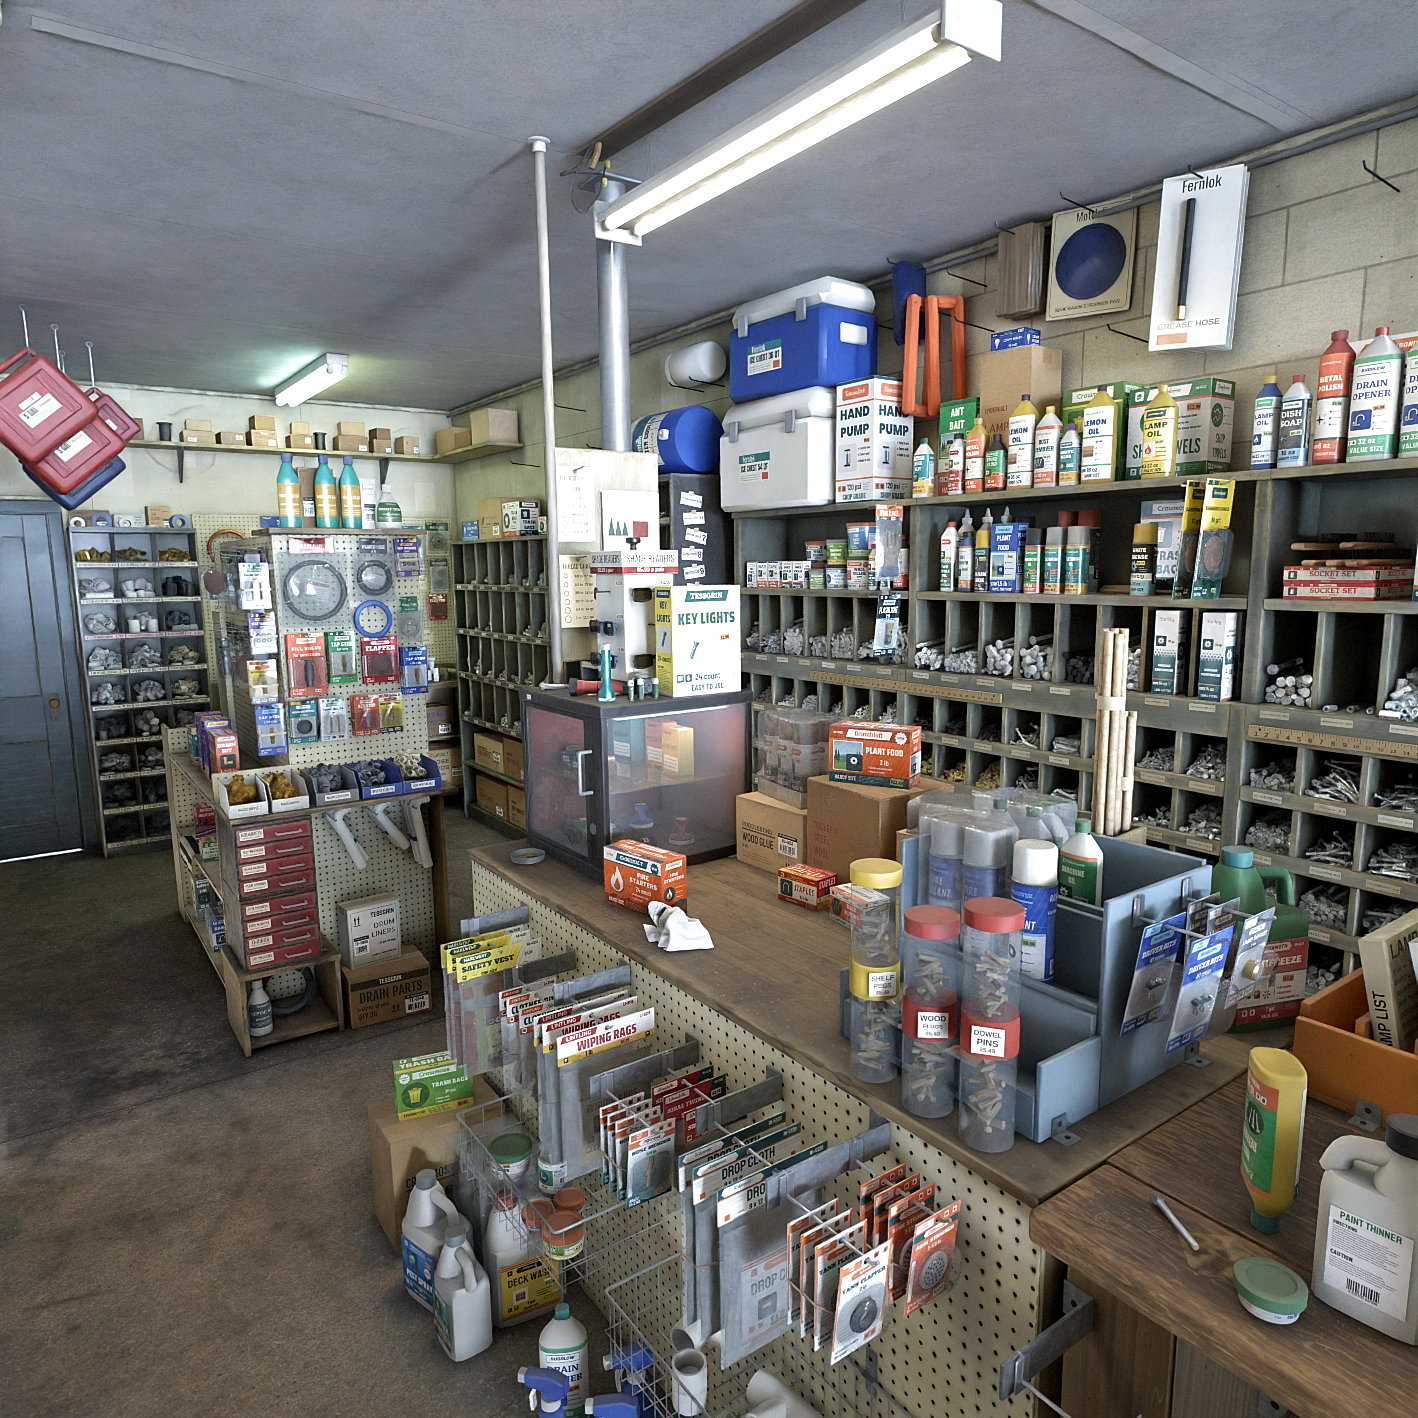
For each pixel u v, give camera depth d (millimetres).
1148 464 2672
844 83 1881
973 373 3515
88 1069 3362
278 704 3640
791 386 3755
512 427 6060
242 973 3416
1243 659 2587
